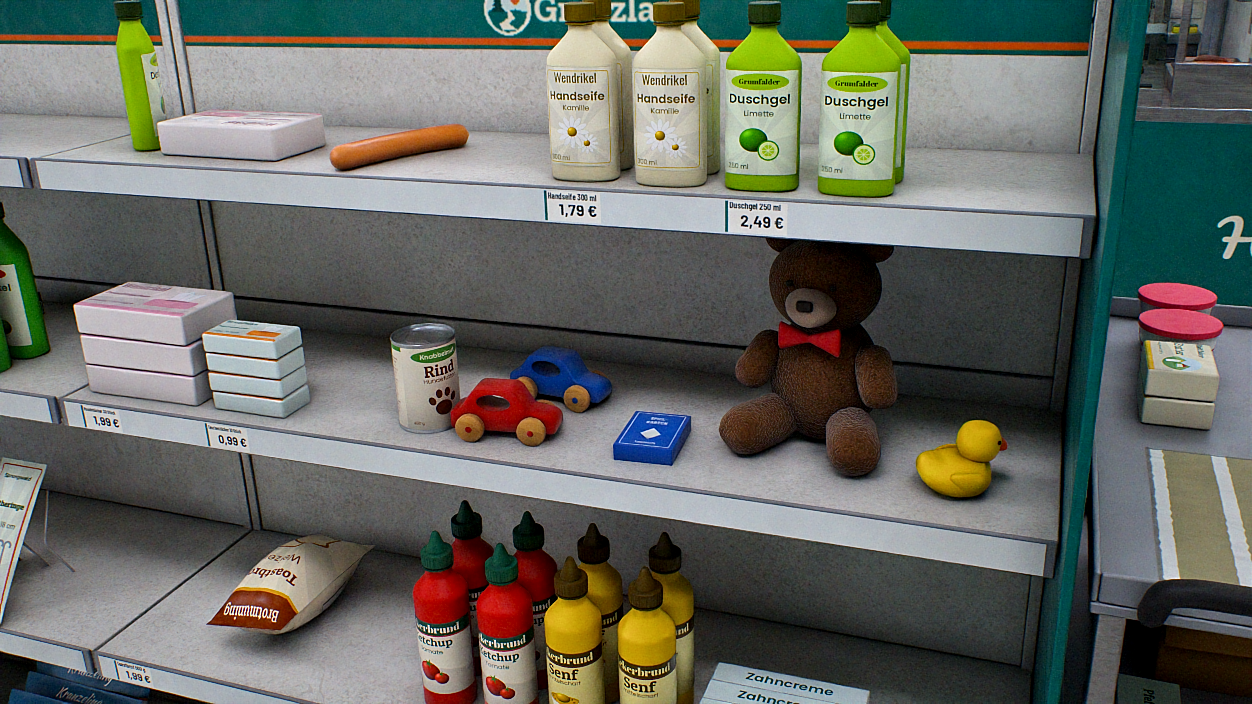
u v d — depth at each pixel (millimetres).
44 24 1660
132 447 1902
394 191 1216
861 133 1057
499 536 1695
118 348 1435
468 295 1568
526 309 1543
